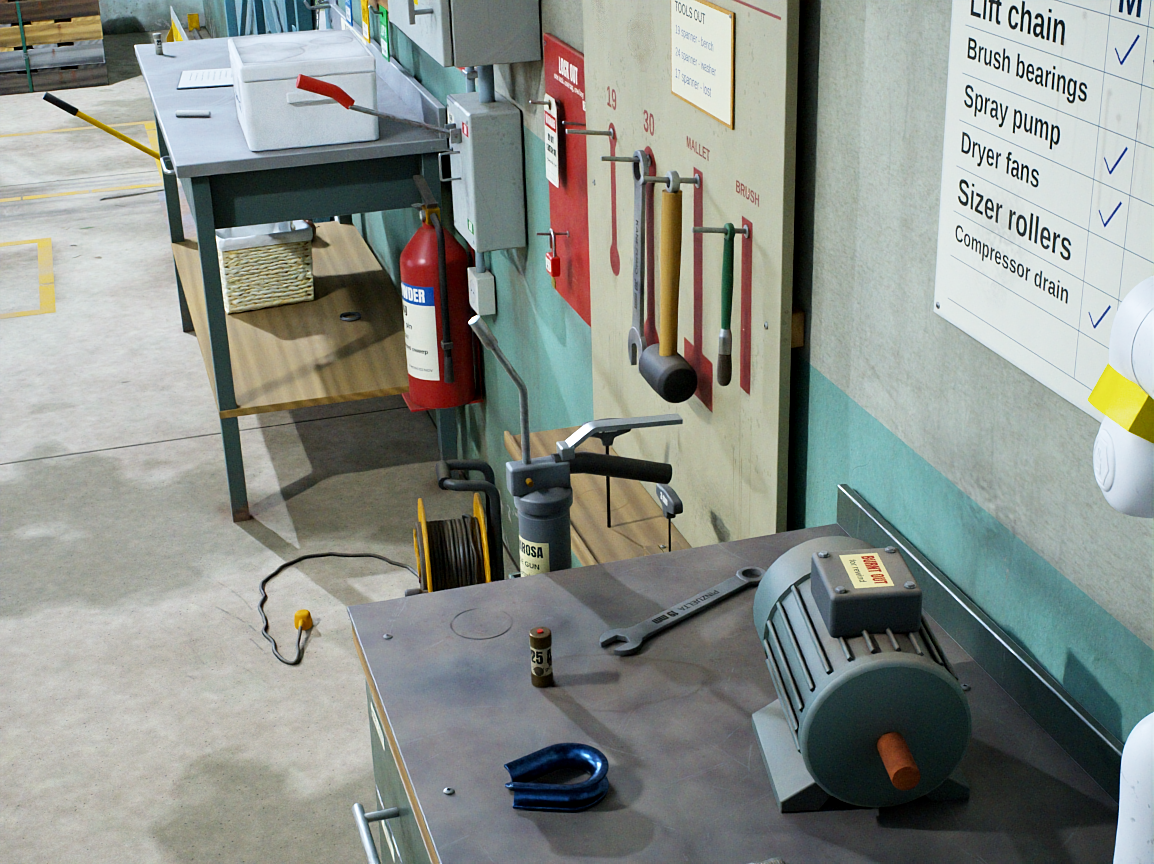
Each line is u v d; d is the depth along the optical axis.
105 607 3.702
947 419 1.724
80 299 5.613
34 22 8.484
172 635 3.583
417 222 4.404
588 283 2.872
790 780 1.493
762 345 2.077
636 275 2.454
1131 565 1.440
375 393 4.040
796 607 1.533
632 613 1.809
